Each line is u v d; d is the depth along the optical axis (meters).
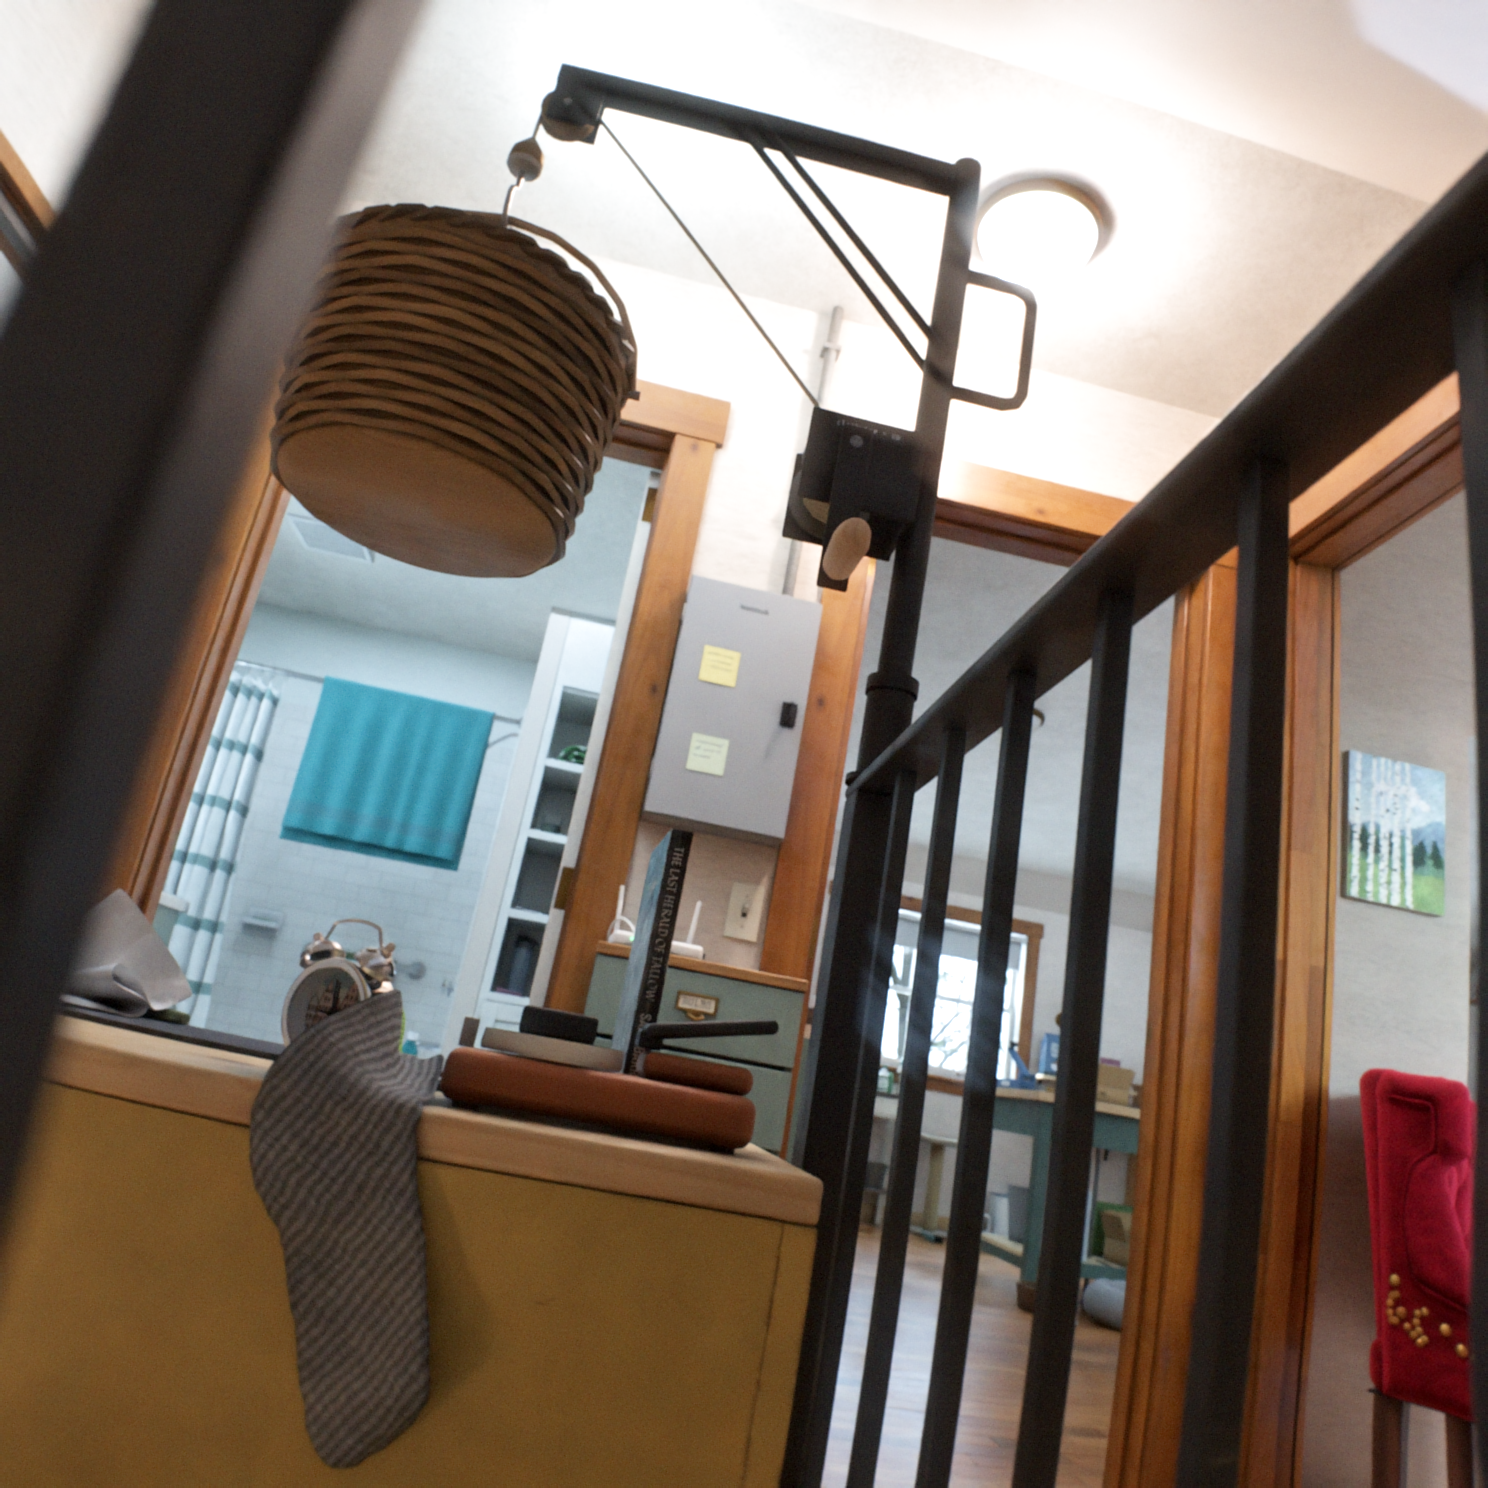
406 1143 0.493
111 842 0.055
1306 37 1.304
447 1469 0.464
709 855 2.183
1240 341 2.402
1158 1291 2.099
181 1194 0.477
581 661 4.491
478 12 1.922
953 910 7.626
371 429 0.714
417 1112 0.500
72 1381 0.449
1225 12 1.298
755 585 2.356
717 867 2.179
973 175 0.965
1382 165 1.785
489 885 4.193
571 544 3.948
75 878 0.052
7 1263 0.457
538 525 0.792
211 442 0.057
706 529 2.372
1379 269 0.268
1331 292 2.205
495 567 0.871
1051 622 0.483
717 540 2.370
